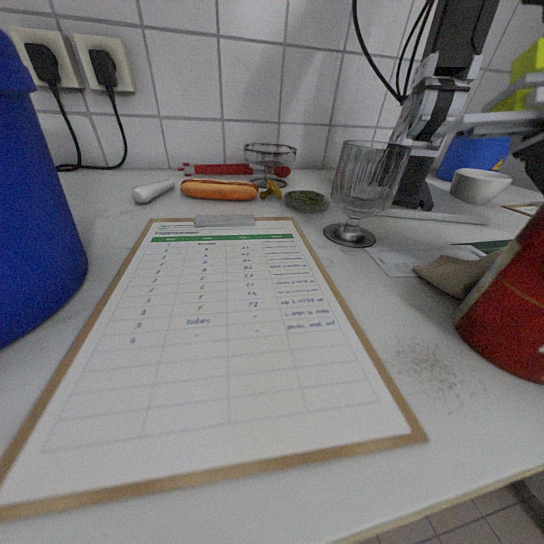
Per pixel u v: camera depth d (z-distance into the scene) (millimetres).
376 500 110
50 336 173
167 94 520
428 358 175
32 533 96
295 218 381
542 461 126
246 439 123
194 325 184
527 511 754
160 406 134
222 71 516
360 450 123
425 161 414
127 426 125
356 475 117
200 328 182
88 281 226
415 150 416
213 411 134
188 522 101
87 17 429
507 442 132
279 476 115
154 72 493
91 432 122
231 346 170
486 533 709
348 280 250
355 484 114
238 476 112
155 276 232
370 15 515
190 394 141
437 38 341
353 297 228
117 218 345
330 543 99
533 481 714
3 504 100
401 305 222
